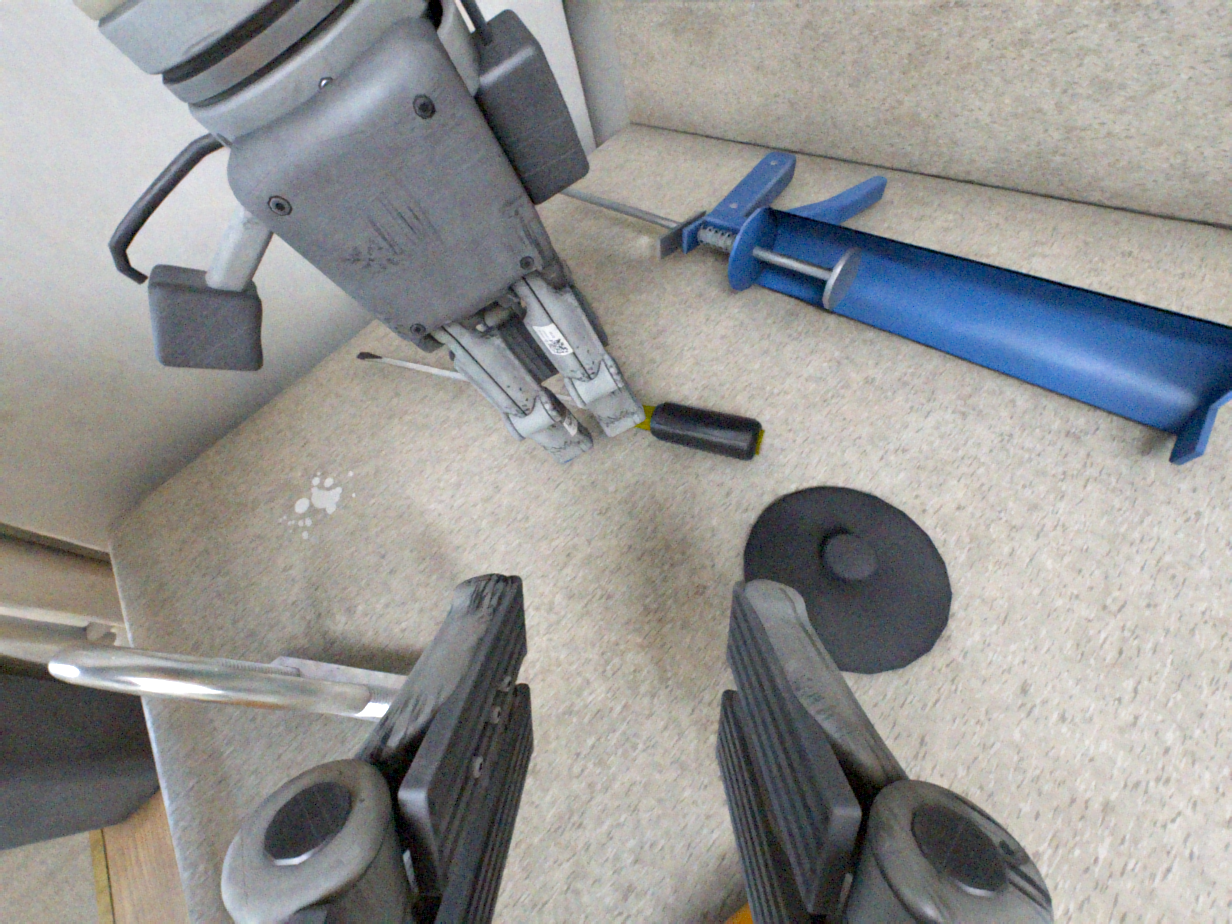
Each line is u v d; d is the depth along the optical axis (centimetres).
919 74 30.4
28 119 25.4
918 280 26.1
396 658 24.1
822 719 6.3
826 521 21.9
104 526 37.4
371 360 36.3
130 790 109.4
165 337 12.1
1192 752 15.7
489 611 8.4
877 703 18.4
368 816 5.1
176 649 27.5
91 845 112.2
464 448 30.8
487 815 7.9
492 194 11.0
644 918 16.6
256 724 24.0
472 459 30.1
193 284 12.2
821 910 5.8
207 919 19.7
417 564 26.8
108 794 105.5
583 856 18.0
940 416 24.2
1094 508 20.2
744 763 8.8
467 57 10.7
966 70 28.7
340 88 8.9
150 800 115.0
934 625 18.8
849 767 5.9
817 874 5.6
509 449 29.8
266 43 8.4
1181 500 19.6
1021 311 23.5
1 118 24.8
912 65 30.3
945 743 17.3
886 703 18.3
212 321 12.5
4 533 34.1
